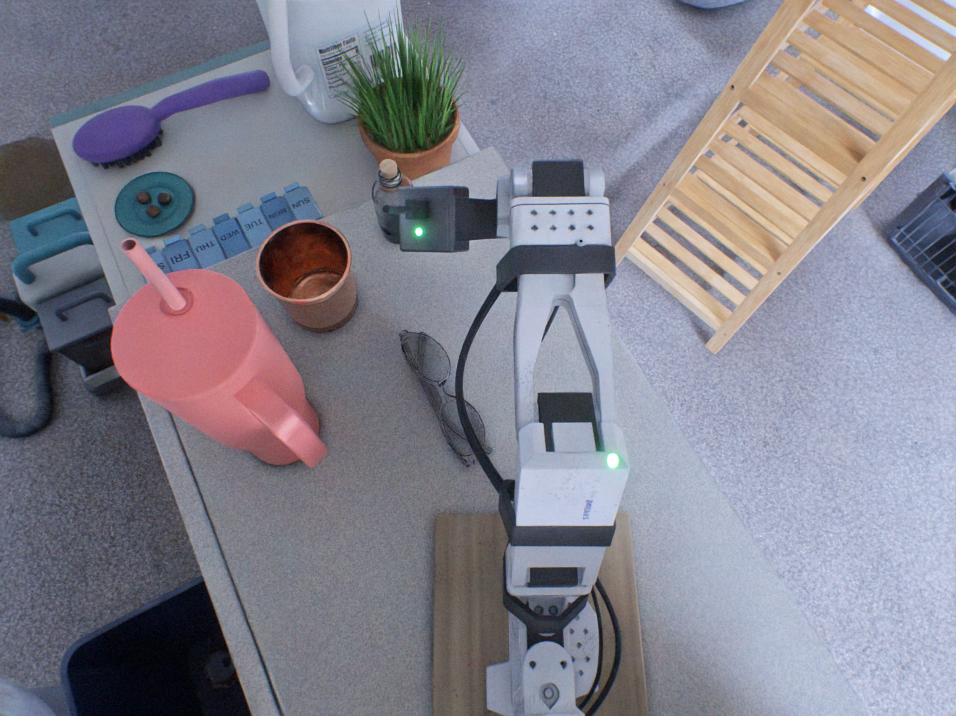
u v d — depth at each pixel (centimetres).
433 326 63.8
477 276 65.8
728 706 52.0
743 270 157.3
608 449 32.1
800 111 101.7
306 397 61.0
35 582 141.7
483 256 66.7
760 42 96.5
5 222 174.3
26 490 148.8
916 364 161.4
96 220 79.5
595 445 33.2
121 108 81.6
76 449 152.2
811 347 162.9
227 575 55.3
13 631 138.2
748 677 52.7
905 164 183.2
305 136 84.3
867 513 148.2
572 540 37.0
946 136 186.7
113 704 107.9
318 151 83.5
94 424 154.4
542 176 37.5
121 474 150.2
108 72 193.2
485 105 189.9
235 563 55.6
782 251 125.9
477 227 43.1
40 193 177.5
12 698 99.6
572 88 192.4
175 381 37.9
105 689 107.8
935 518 147.9
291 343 63.0
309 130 84.7
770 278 128.6
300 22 70.2
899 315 166.2
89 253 140.4
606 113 189.2
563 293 36.5
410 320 64.0
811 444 153.9
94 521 146.4
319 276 65.5
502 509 37.9
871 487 150.3
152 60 195.0
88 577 142.1
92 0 203.4
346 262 61.8
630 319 165.3
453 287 65.3
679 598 54.8
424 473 58.5
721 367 160.8
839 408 157.2
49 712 101.4
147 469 150.6
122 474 150.2
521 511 34.9
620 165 182.6
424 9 203.4
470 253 66.8
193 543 56.2
